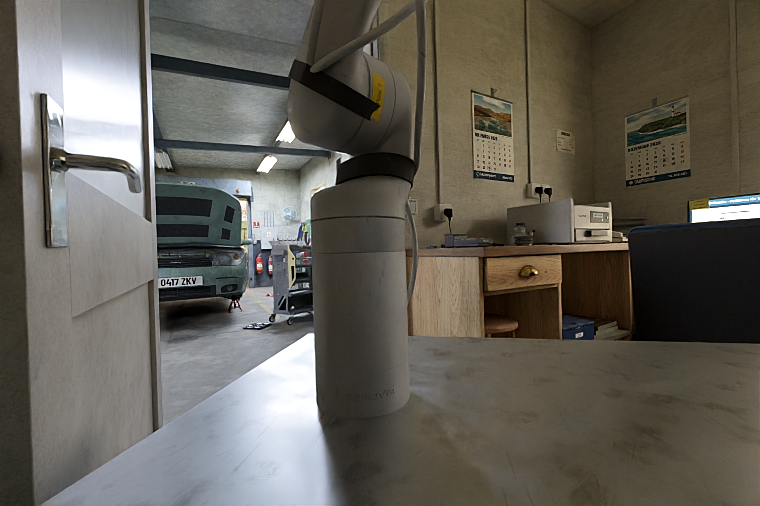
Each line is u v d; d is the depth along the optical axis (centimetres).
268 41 345.3
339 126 27.1
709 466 20.2
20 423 27.2
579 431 24.4
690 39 187.2
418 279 143.4
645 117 206.5
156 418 97.0
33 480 27.6
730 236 86.5
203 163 779.3
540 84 205.3
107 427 53.2
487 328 127.9
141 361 82.5
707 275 92.1
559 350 43.4
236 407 29.8
